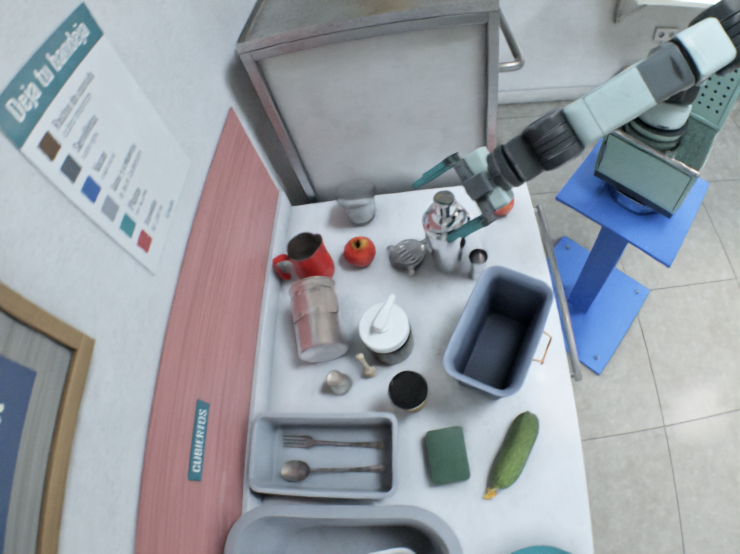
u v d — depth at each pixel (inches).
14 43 11.22
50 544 10.19
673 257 37.38
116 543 14.04
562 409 27.23
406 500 25.98
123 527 14.75
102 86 16.42
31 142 12.51
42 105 12.93
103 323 16.20
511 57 84.00
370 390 30.45
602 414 57.31
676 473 50.17
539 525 23.58
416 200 38.77
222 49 28.96
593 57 82.24
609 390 58.90
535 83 89.74
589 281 58.44
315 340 29.13
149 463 17.31
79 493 12.92
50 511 10.67
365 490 26.46
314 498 26.93
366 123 33.74
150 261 19.92
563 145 20.78
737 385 54.08
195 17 24.86
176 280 22.26
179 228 22.97
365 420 27.10
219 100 28.50
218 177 27.61
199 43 25.54
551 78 88.21
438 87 30.62
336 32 25.86
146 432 17.87
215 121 27.86
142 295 19.16
